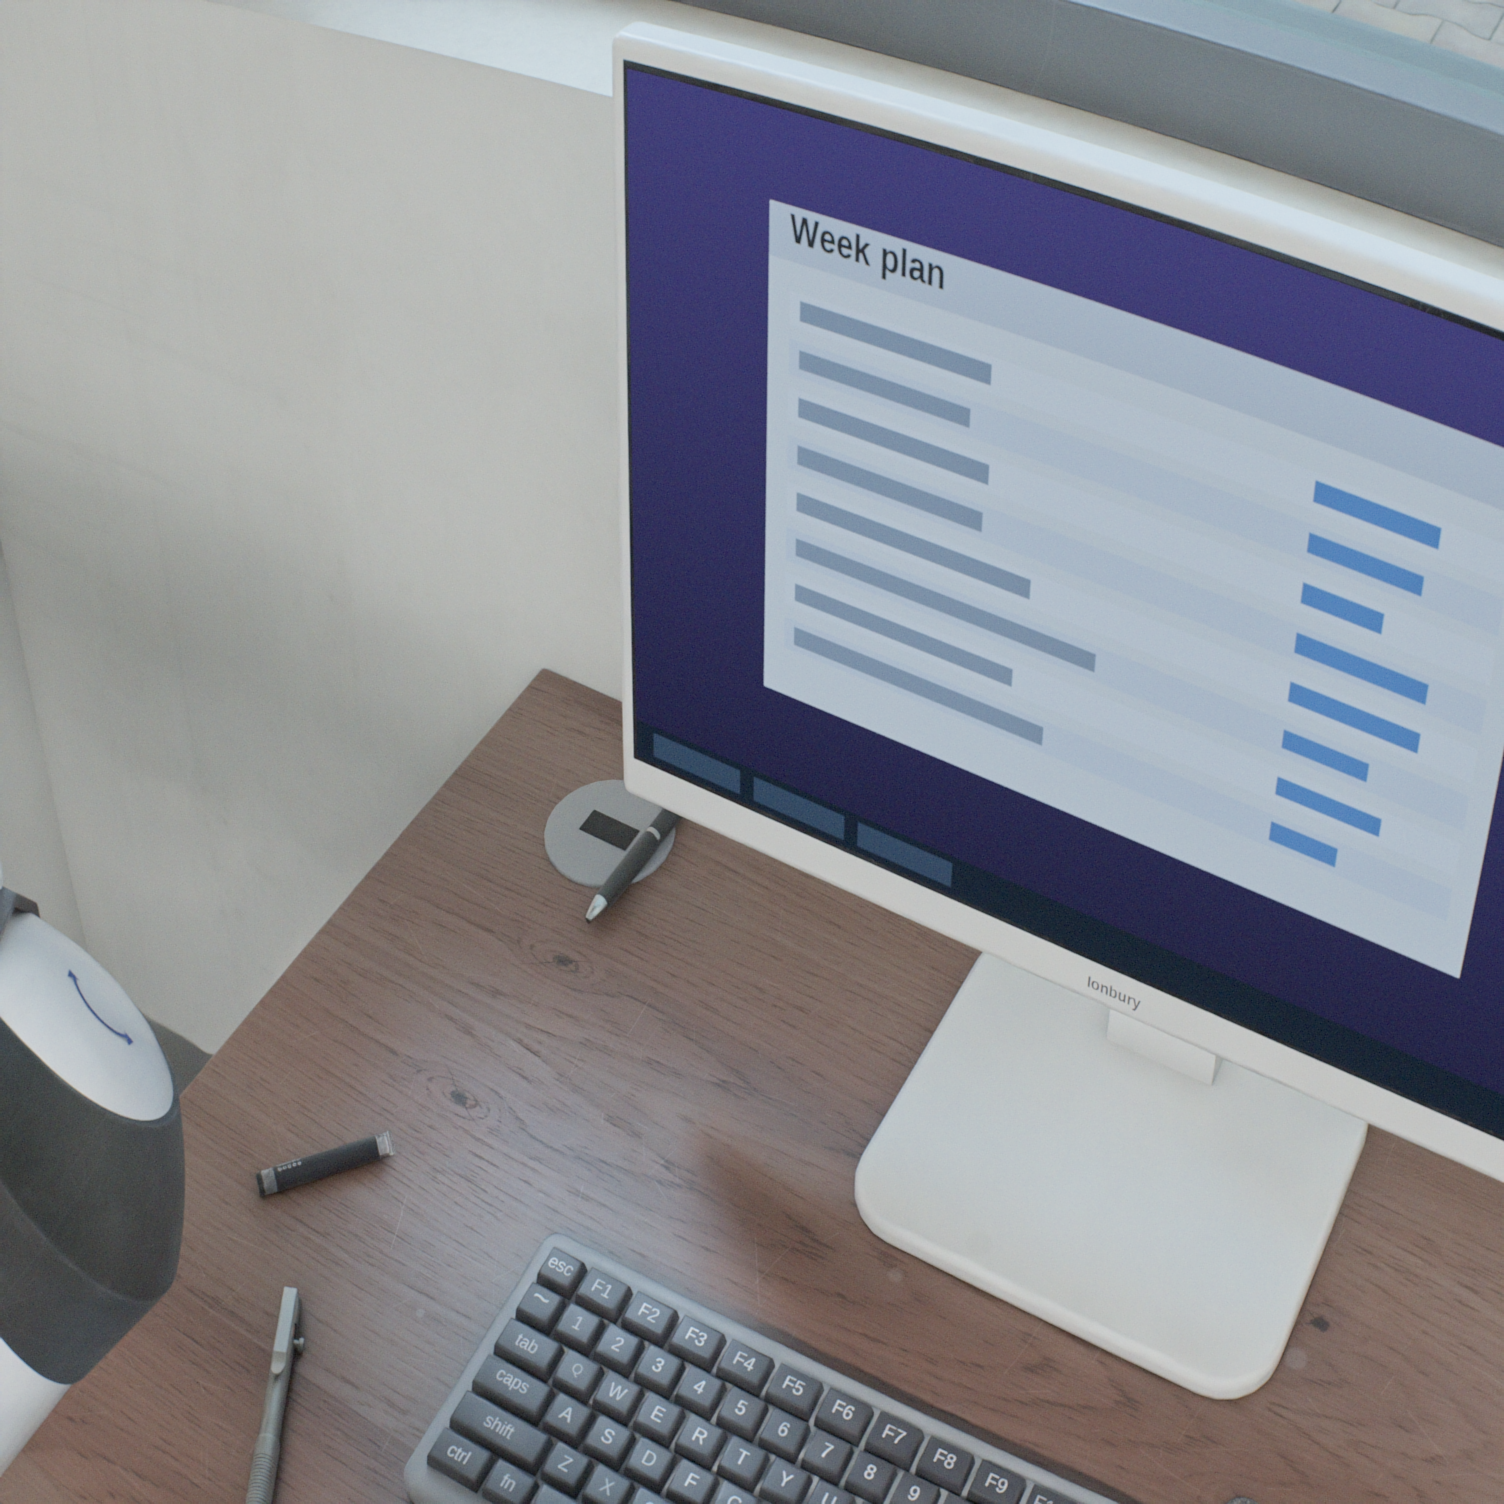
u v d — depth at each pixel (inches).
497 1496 36.53
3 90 54.97
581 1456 36.98
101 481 60.17
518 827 49.33
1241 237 31.46
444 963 46.48
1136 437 33.78
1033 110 43.54
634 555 40.40
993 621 36.68
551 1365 38.33
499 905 47.64
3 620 65.47
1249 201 31.63
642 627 41.01
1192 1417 38.04
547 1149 42.92
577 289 47.34
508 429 50.42
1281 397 32.12
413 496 53.22
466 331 49.72
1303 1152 41.47
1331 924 35.36
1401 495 31.64
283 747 60.90
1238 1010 37.10
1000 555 36.07
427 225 48.87
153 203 53.65
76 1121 19.37
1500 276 38.96
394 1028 45.22
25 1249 18.98
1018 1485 36.09
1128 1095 42.71
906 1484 36.27
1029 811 37.86
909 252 34.66
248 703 60.90
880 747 39.09
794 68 34.91
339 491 54.65
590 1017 45.32
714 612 39.92
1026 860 38.33
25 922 20.62
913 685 38.14
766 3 46.36
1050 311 33.71
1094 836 37.32
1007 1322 39.72
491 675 54.62
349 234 50.35
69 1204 19.19
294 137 49.88
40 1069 19.28
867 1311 40.03
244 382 54.79
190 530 58.83
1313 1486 36.83
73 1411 38.57
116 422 58.56
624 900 47.64
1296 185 41.32
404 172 48.51
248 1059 44.68
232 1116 43.61
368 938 47.04
